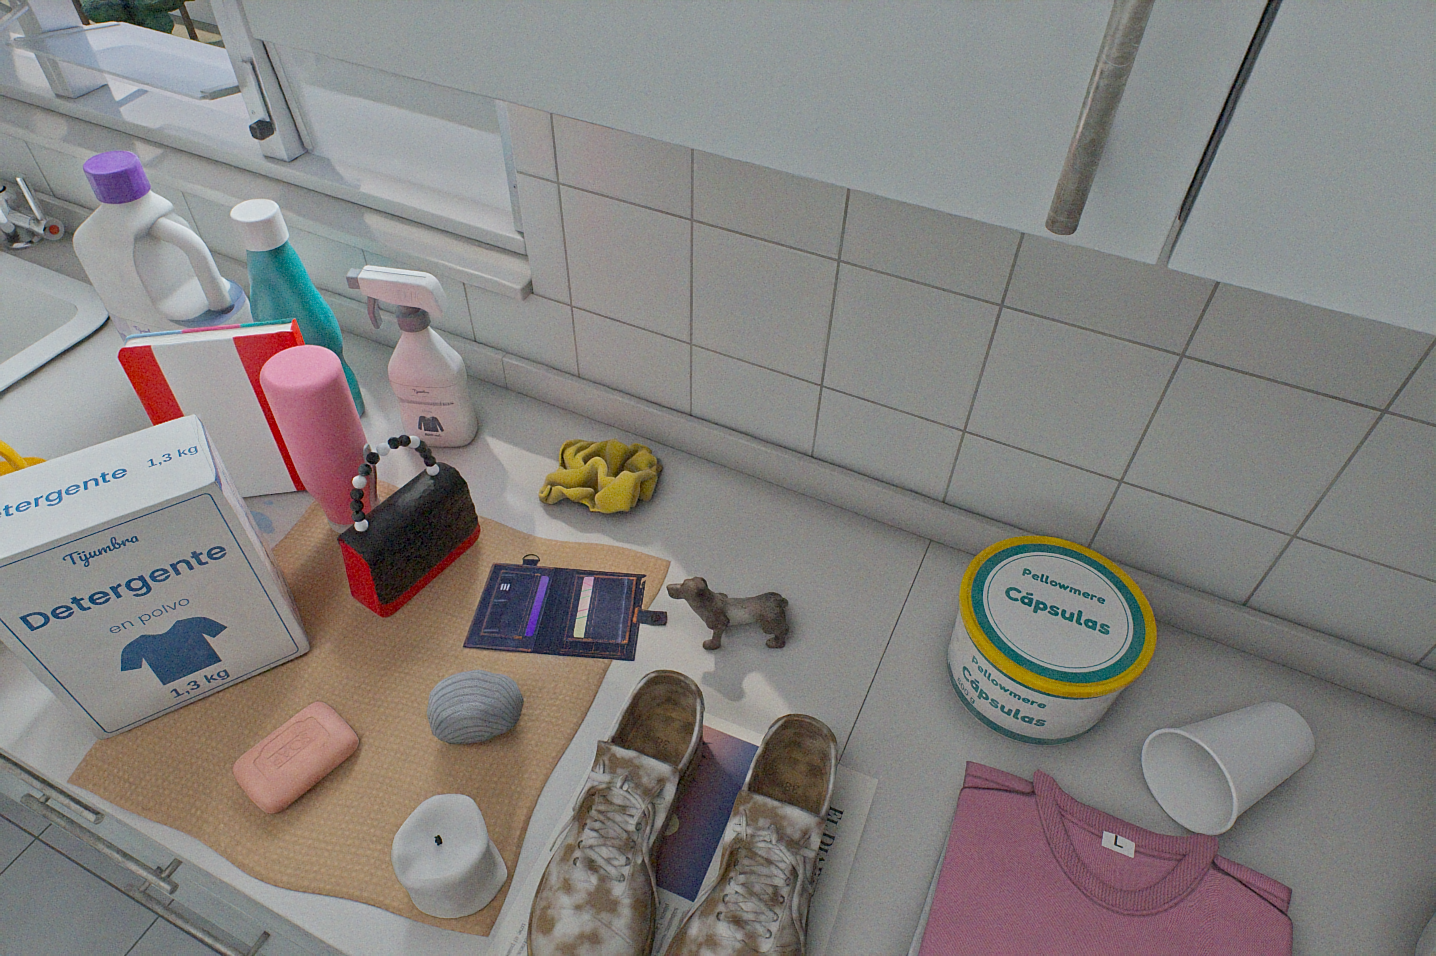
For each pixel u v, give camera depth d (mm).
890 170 416
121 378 1172
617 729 777
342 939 723
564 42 447
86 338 1225
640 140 862
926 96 388
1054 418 862
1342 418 742
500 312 1107
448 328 1171
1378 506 778
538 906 705
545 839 780
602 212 938
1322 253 360
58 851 1652
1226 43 329
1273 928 682
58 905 1589
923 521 1002
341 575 965
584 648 908
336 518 967
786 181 823
